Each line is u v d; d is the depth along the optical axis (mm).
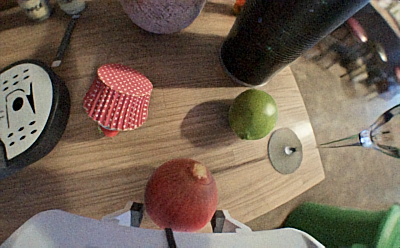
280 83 264
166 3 147
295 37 135
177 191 112
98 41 194
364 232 534
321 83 1612
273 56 168
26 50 158
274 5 120
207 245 84
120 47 202
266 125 171
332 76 1733
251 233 100
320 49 1517
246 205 194
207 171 125
